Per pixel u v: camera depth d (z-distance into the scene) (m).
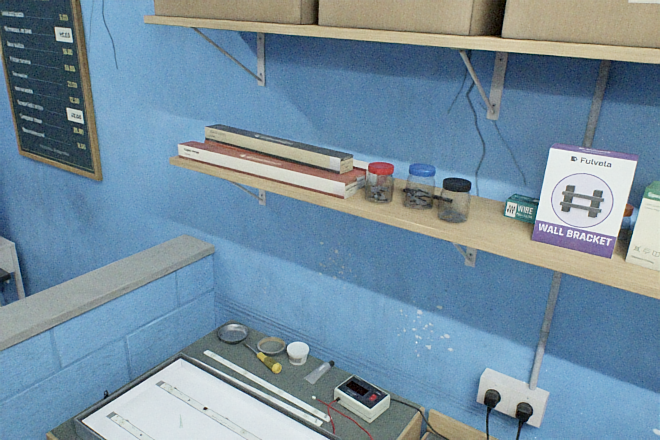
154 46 1.615
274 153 1.255
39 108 2.064
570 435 1.215
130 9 1.627
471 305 1.261
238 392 1.389
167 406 1.358
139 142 1.796
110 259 2.124
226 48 1.456
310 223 1.470
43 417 1.365
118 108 1.806
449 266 1.263
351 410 1.370
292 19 0.997
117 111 1.814
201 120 1.595
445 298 1.296
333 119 1.327
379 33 0.889
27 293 2.670
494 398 1.219
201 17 1.113
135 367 1.587
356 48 1.233
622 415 1.133
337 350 1.556
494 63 1.069
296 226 1.503
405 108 1.207
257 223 1.589
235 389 1.393
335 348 1.558
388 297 1.393
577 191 0.885
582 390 1.167
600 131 0.997
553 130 1.043
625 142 0.979
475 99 1.112
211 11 1.094
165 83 1.636
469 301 1.261
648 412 1.100
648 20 0.689
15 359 1.264
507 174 1.120
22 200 2.403
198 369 1.464
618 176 0.846
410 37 0.861
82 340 1.407
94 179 1.984
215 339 1.649
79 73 1.849
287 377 1.495
